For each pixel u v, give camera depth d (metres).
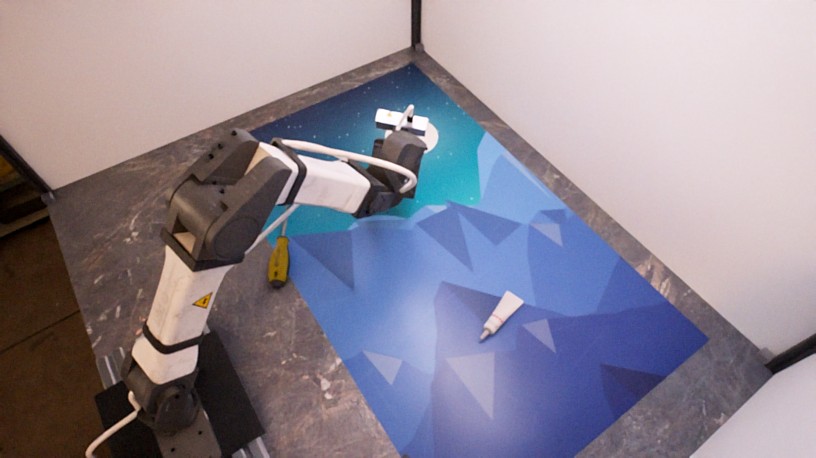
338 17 1.139
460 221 0.996
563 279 0.922
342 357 0.829
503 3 0.981
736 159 0.722
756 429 0.608
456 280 0.917
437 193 1.037
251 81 1.123
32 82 0.866
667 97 0.770
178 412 0.652
